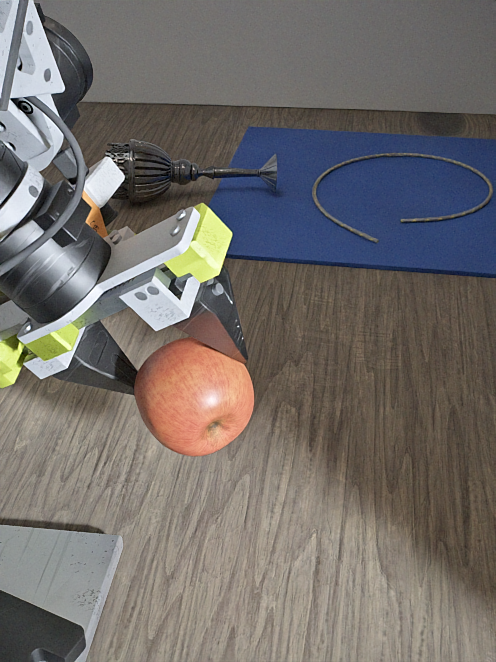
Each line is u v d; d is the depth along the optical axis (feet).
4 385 1.792
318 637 1.613
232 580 1.723
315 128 3.534
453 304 2.492
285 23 3.553
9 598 1.613
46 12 3.650
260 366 2.277
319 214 2.911
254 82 3.687
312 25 3.543
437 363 2.273
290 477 1.950
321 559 1.761
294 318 2.450
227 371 1.724
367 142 3.378
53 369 1.751
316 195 3.023
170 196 3.070
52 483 1.948
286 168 3.202
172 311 1.562
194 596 1.694
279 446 2.032
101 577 1.689
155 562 1.763
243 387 1.741
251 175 3.010
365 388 2.196
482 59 3.524
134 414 2.133
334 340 2.363
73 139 1.482
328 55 3.594
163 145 3.426
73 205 1.453
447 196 3.000
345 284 2.588
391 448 2.019
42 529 1.791
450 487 1.915
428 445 2.024
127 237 1.641
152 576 1.735
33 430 2.092
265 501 1.893
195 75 3.704
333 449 2.020
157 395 1.713
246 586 1.711
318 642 1.605
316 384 2.213
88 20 3.645
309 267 2.669
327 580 1.719
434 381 2.213
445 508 1.865
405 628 1.625
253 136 3.444
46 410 2.150
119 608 1.674
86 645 1.575
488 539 1.794
